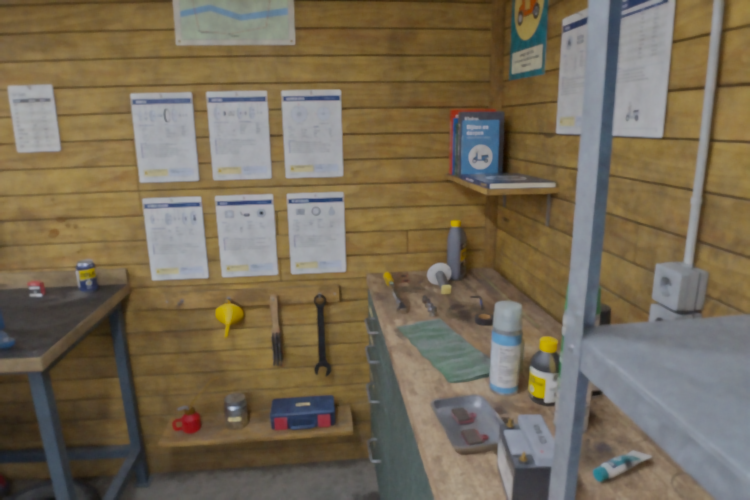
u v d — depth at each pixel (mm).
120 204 1845
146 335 1976
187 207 1867
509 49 1806
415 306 1620
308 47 1787
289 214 1916
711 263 891
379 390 1689
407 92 1863
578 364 510
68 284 1870
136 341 1977
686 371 432
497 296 1700
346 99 1845
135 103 1759
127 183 1829
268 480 2087
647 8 1019
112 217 1856
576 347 512
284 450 2168
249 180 1876
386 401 1493
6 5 1647
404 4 1787
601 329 526
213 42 1745
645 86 1043
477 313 1551
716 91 859
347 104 1849
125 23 1699
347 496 1990
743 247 818
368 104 1858
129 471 1884
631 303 1153
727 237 852
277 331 1982
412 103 1874
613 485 794
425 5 1796
